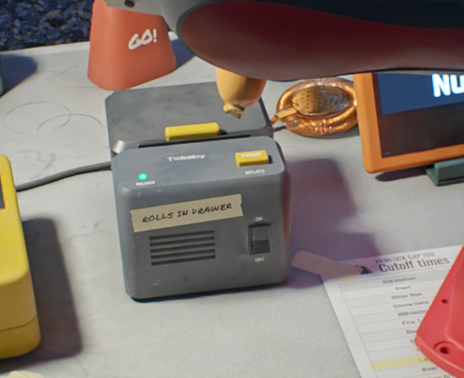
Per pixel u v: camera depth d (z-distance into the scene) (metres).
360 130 1.034
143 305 0.900
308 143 1.110
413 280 0.915
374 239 0.968
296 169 1.069
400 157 1.038
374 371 0.824
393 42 0.422
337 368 0.830
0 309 0.819
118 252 0.963
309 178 1.055
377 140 1.031
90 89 1.222
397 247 0.957
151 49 1.221
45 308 0.900
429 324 0.853
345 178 1.053
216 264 0.892
